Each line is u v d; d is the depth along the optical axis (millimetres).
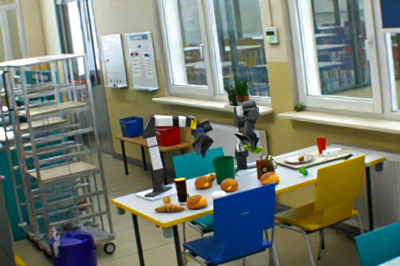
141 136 7923
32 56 10980
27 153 5556
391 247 2801
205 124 4112
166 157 7777
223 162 4153
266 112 5707
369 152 4642
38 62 4983
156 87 7616
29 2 10866
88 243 4606
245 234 3771
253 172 4403
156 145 4100
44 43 11057
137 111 8241
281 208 5916
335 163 3978
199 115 6903
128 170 8348
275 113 5735
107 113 9112
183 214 3699
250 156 6017
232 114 6344
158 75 7546
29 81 6936
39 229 5803
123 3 8001
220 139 6423
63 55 5414
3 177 4559
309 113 5313
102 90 9274
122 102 8599
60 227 5794
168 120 4084
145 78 7825
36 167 5046
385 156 4335
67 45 10260
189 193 4105
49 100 6320
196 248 3970
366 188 4746
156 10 7371
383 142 4645
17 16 10874
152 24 7433
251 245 3820
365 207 4793
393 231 2816
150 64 7635
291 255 4905
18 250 5775
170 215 3711
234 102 6115
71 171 5364
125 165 8097
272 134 5834
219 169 4172
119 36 8251
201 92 6855
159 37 7417
